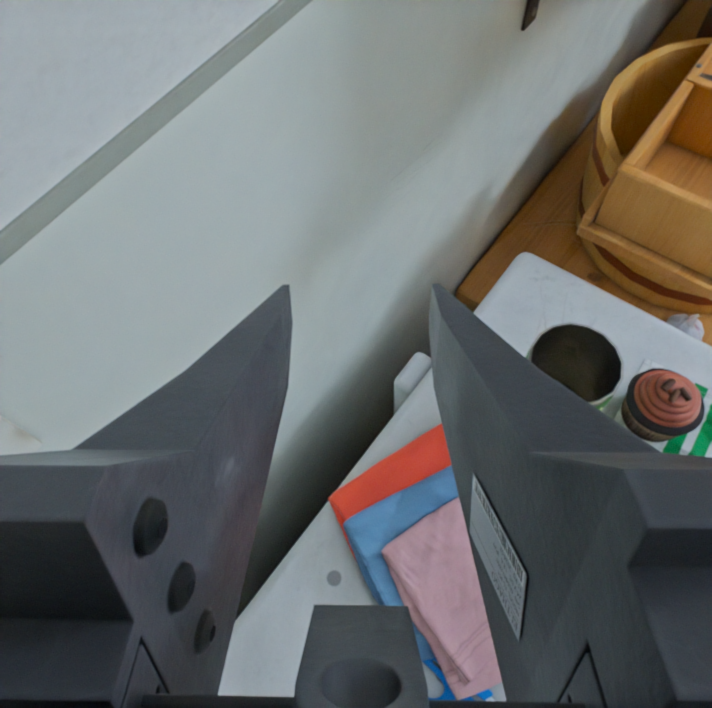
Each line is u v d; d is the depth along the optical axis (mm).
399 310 753
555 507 67
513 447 79
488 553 94
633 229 659
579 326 490
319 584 515
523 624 82
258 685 483
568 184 991
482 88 589
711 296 646
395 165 523
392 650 50
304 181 419
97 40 242
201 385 89
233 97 319
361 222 528
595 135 824
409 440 569
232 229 380
